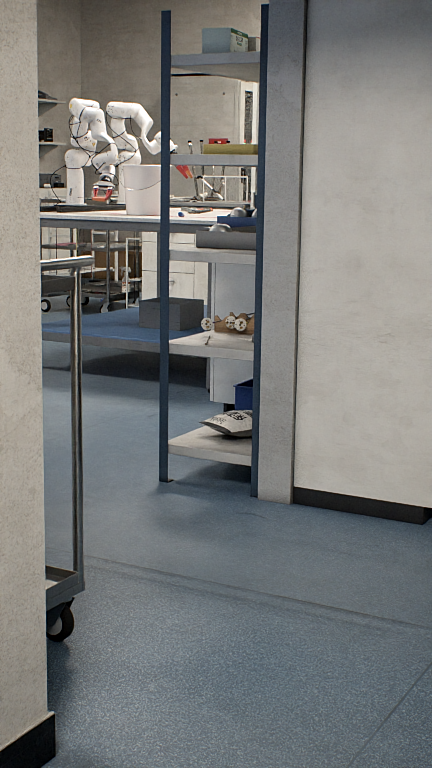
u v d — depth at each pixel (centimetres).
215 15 1068.1
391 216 335.5
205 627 266.1
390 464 348.6
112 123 668.7
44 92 1065.4
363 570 306.2
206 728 217.7
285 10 339.0
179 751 208.8
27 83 180.5
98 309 881.8
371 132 334.3
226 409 483.5
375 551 321.9
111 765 203.6
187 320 604.2
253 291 468.0
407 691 234.5
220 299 476.2
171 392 551.5
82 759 205.5
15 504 189.2
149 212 585.3
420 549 324.1
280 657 250.2
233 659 248.8
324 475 360.3
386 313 341.2
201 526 342.4
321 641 259.1
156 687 234.7
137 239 802.7
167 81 364.6
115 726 217.9
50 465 411.0
